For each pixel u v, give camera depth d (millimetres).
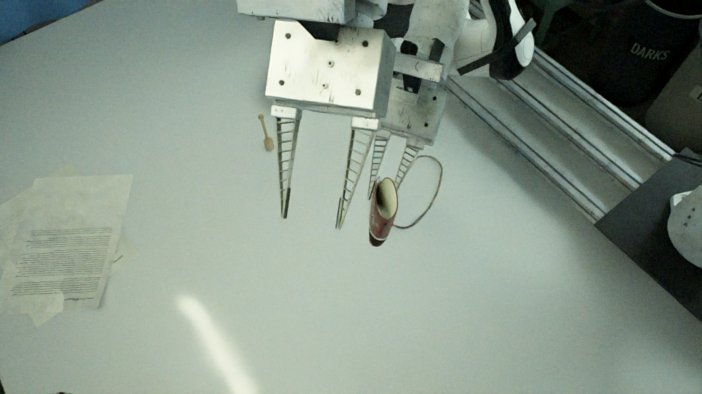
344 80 459
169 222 1003
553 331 885
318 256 962
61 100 1166
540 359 862
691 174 1001
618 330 885
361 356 868
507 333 884
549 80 1178
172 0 1335
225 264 956
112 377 856
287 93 473
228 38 1261
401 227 986
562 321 894
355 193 1031
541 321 894
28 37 1272
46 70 1214
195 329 895
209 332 892
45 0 1257
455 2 778
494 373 851
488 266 948
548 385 840
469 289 926
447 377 849
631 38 1933
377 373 853
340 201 495
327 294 924
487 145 1087
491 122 1082
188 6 1322
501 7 753
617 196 1020
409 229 988
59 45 1256
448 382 845
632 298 913
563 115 1088
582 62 2337
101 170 1067
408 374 852
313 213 1009
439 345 876
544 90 1163
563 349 870
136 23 1292
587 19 2182
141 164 1073
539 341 877
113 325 900
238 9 386
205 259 962
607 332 883
